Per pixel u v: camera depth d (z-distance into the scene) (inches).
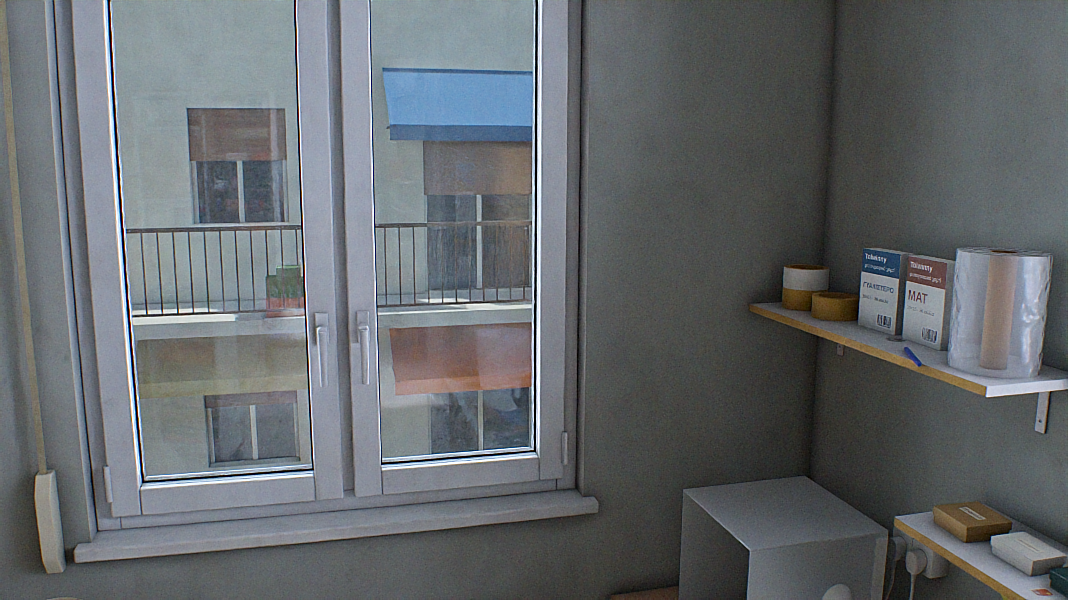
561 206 76.25
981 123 61.68
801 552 65.97
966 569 53.58
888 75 71.73
